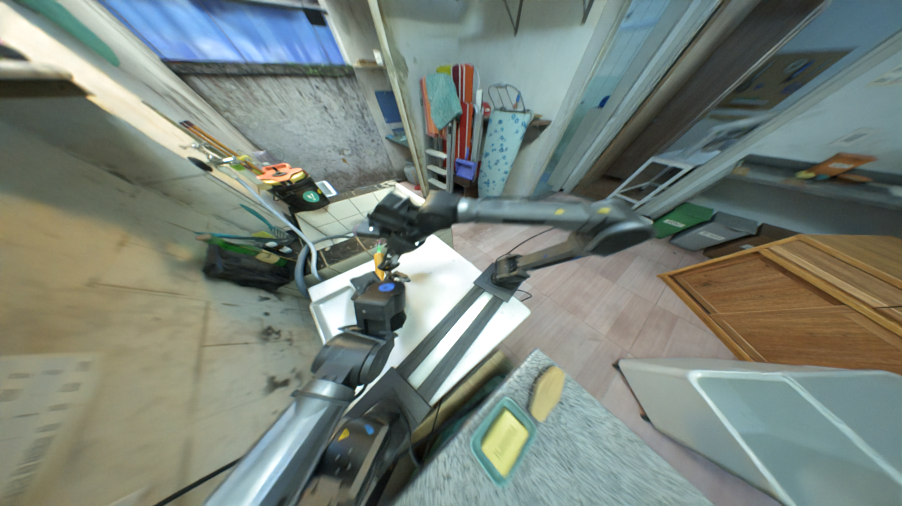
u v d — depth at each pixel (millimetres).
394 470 452
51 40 387
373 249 701
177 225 457
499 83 966
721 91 1735
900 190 981
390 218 268
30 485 150
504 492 284
